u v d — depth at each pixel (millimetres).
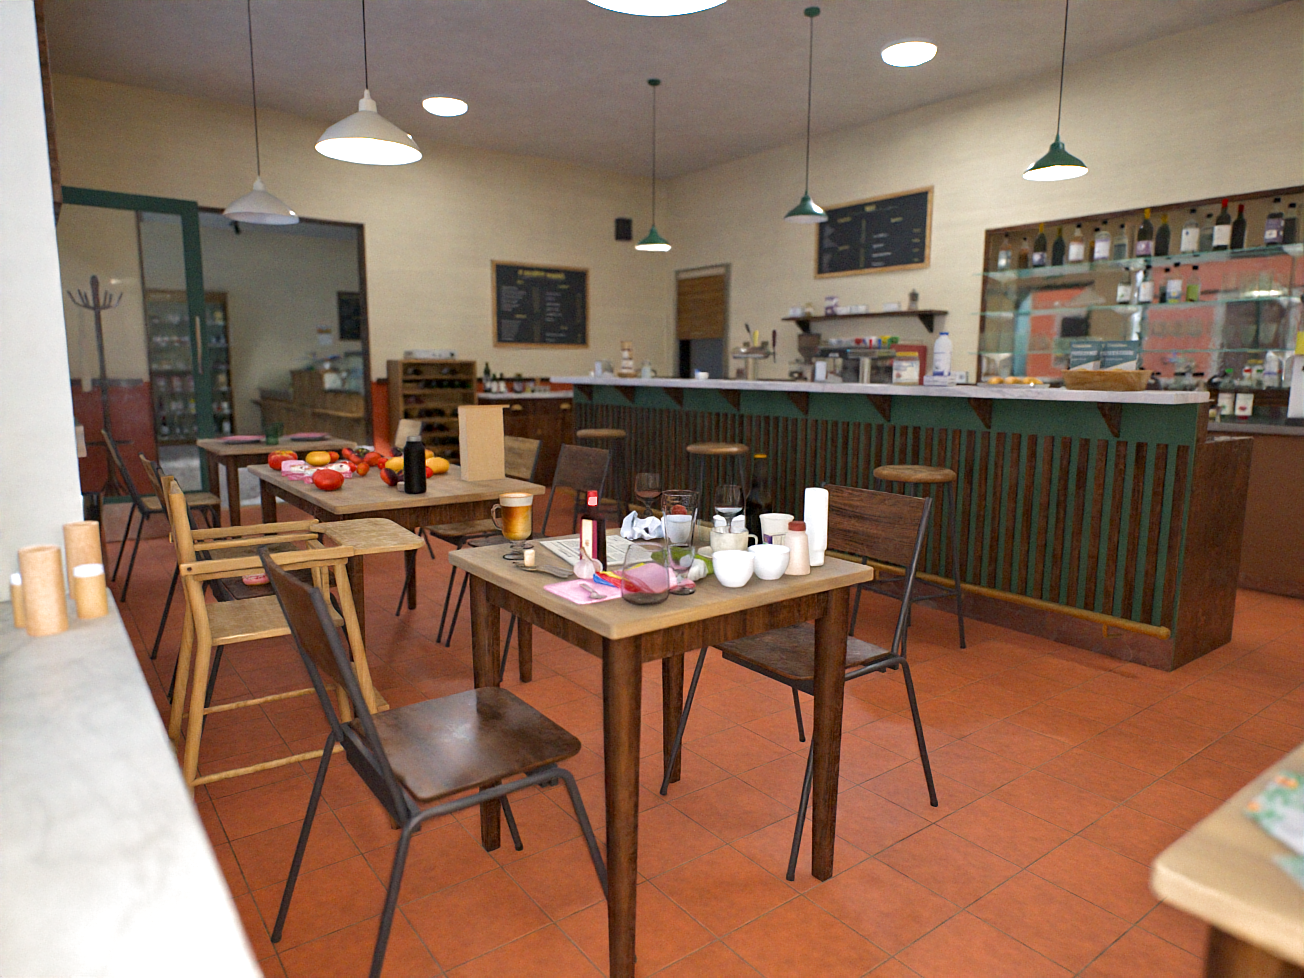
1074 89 5542
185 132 6327
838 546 2396
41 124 1382
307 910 1820
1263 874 721
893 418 4230
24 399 1412
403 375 7509
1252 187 4797
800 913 1819
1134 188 5299
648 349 9175
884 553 2270
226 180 6529
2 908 621
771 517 1961
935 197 6439
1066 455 3523
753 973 1638
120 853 692
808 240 7501
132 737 907
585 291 8590
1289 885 706
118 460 4172
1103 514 3435
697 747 2610
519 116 6775
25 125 1370
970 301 6276
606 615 1462
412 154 3254
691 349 9539
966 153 6201
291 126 6761
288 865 1983
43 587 1233
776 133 7226
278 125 6703
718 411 5299
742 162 8087
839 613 1830
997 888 1910
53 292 1418
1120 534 3387
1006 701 2984
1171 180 5127
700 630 1606
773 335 5266
